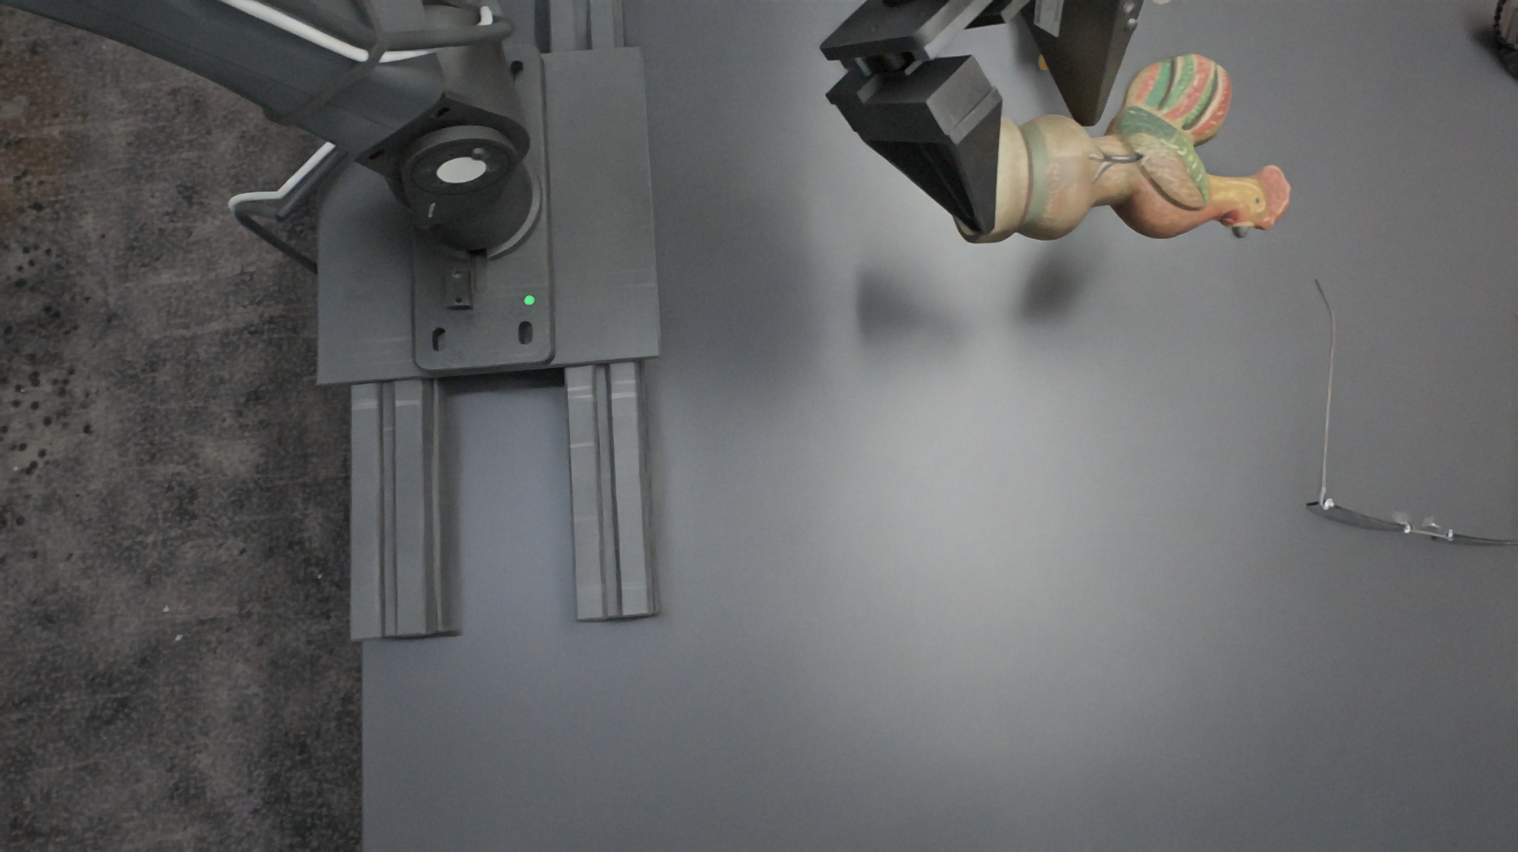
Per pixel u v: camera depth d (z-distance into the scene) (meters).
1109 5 0.353
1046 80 0.592
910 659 0.526
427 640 0.526
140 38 0.285
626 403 0.511
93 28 0.276
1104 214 0.576
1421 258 0.572
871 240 0.572
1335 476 0.547
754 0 0.601
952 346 0.560
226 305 1.475
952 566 0.536
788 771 0.514
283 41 0.308
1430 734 0.520
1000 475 0.546
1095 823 0.511
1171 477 0.546
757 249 0.570
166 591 1.393
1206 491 0.545
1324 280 0.569
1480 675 0.527
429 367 0.497
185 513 1.415
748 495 0.542
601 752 0.516
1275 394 0.556
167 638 1.381
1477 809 0.513
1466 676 0.526
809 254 0.570
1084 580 0.535
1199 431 0.551
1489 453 0.550
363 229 0.522
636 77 0.540
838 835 0.509
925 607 0.531
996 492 0.544
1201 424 0.552
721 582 0.533
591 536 0.497
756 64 0.593
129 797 1.340
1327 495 0.545
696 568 0.534
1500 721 0.522
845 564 0.535
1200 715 0.521
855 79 0.364
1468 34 0.600
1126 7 0.352
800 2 0.601
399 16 0.353
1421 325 0.564
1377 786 0.515
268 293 1.479
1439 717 0.522
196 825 1.333
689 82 0.590
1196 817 0.512
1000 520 0.541
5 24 1.562
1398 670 0.527
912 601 0.532
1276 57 0.596
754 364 0.557
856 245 0.571
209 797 1.340
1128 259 0.571
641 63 0.543
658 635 0.527
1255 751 0.518
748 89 0.590
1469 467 0.548
